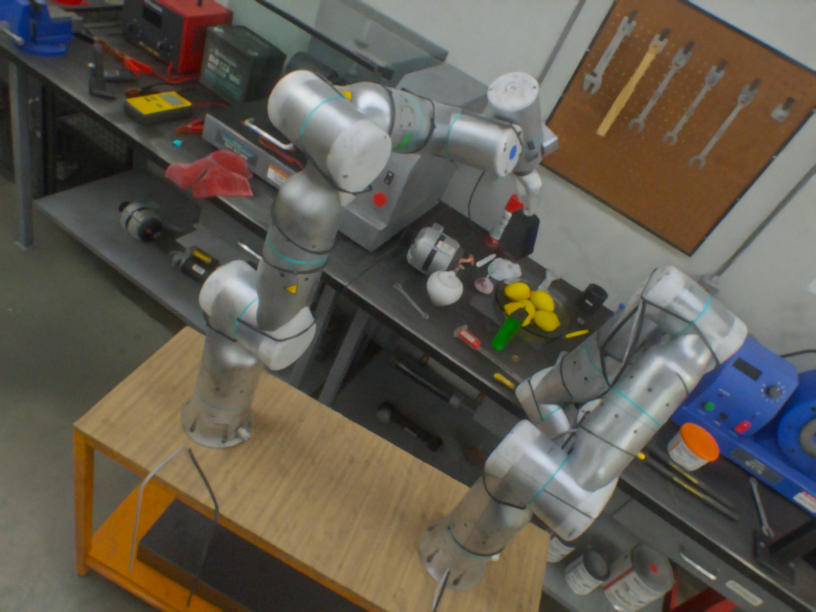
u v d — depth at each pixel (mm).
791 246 1681
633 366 1011
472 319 1685
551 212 1977
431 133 1011
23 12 1726
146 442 1192
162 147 1728
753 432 1569
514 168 1220
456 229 2031
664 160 1716
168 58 2074
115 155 2871
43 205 2335
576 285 2055
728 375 1549
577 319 1897
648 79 1640
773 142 1566
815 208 1610
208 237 2571
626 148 1774
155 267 2322
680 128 1618
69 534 1688
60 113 2360
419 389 2382
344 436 1390
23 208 2265
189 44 2047
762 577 1379
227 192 1682
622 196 1820
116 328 2280
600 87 1708
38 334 2128
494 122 1081
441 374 2537
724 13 1509
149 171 2829
